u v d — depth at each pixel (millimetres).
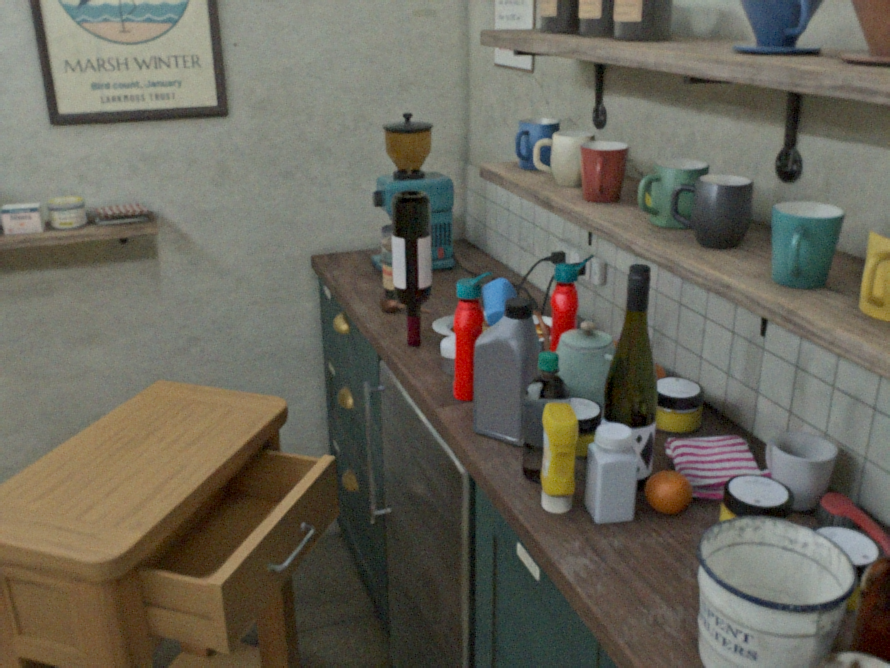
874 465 1197
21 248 2154
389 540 2004
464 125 2435
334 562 2611
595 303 1872
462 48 2359
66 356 2280
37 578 1410
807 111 1236
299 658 2240
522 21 2022
